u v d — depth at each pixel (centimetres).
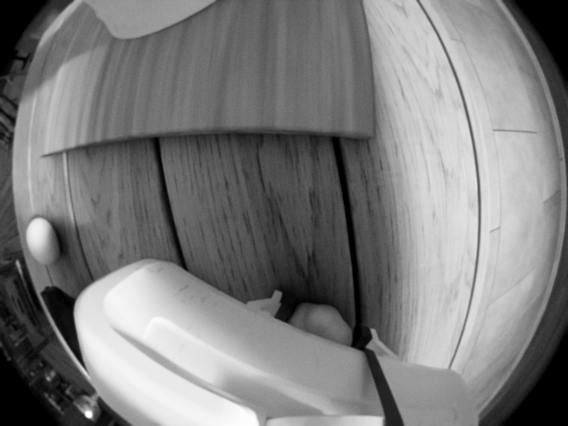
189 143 14.3
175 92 12.2
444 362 16.5
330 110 12.1
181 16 10.9
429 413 5.2
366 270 15.1
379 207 14.4
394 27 12.3
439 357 16.3
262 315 9.8
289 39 11.5
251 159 14.3
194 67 11.9
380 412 5.6
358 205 14.5
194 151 14.4
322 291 15.4
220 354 6.6
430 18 16.4
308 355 8.1
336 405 5.8
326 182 14.4
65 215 15.7
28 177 15.5
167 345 6.0
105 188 15.1
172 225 15.8
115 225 15.5
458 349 22.7
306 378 6.7
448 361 16.4
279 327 9.4
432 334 15.8
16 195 16.2
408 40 12.4
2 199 86.7
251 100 12.2
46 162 15.1
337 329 12.2
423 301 15.3
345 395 6.2
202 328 7.3
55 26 11.6
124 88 12.2
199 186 14.7
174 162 14.6
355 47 11.4
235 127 12.5
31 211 16.2
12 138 75.5
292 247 15.0
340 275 15.2
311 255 15.1
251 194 14.7
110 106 12.4
